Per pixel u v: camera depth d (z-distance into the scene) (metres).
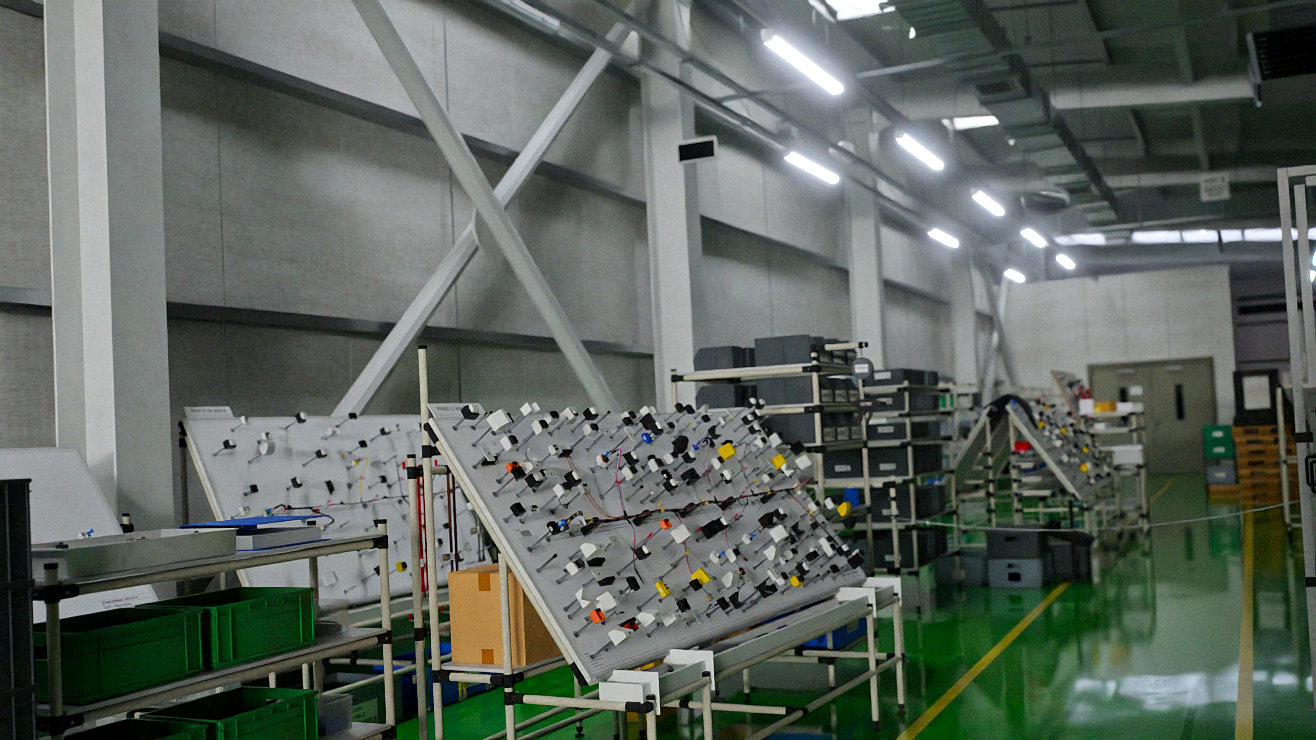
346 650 3.754
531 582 3.869
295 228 7.040
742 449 5.785
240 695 3.751
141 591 4.868
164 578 3.147
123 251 5.302
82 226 5.510
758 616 4.809
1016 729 5.280
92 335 5.473
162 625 3.149
